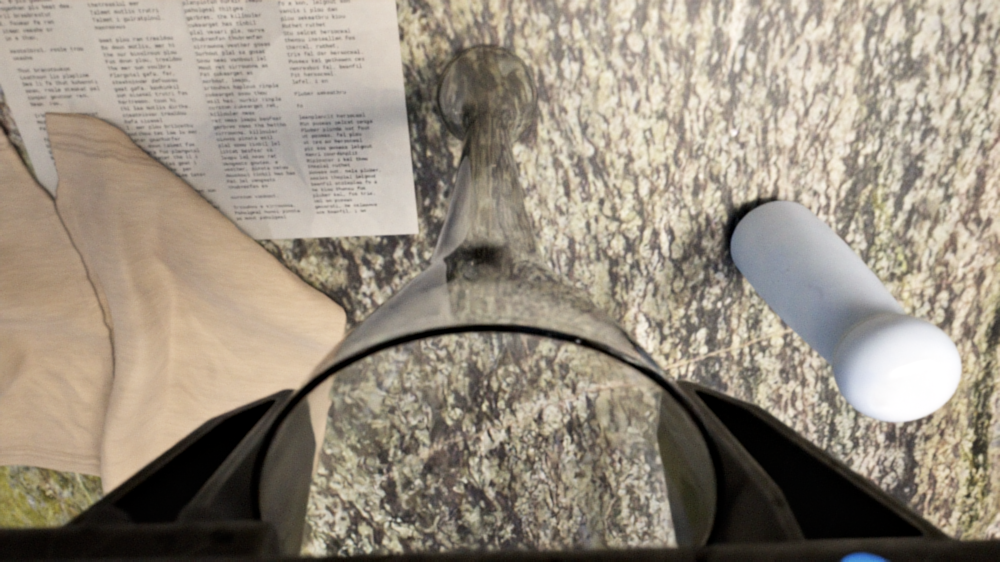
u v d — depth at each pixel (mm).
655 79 332
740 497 84
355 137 345
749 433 103
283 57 324
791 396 435
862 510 90
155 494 94
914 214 371
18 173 348
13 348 386
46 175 353
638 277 389
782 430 98
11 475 462
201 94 333
